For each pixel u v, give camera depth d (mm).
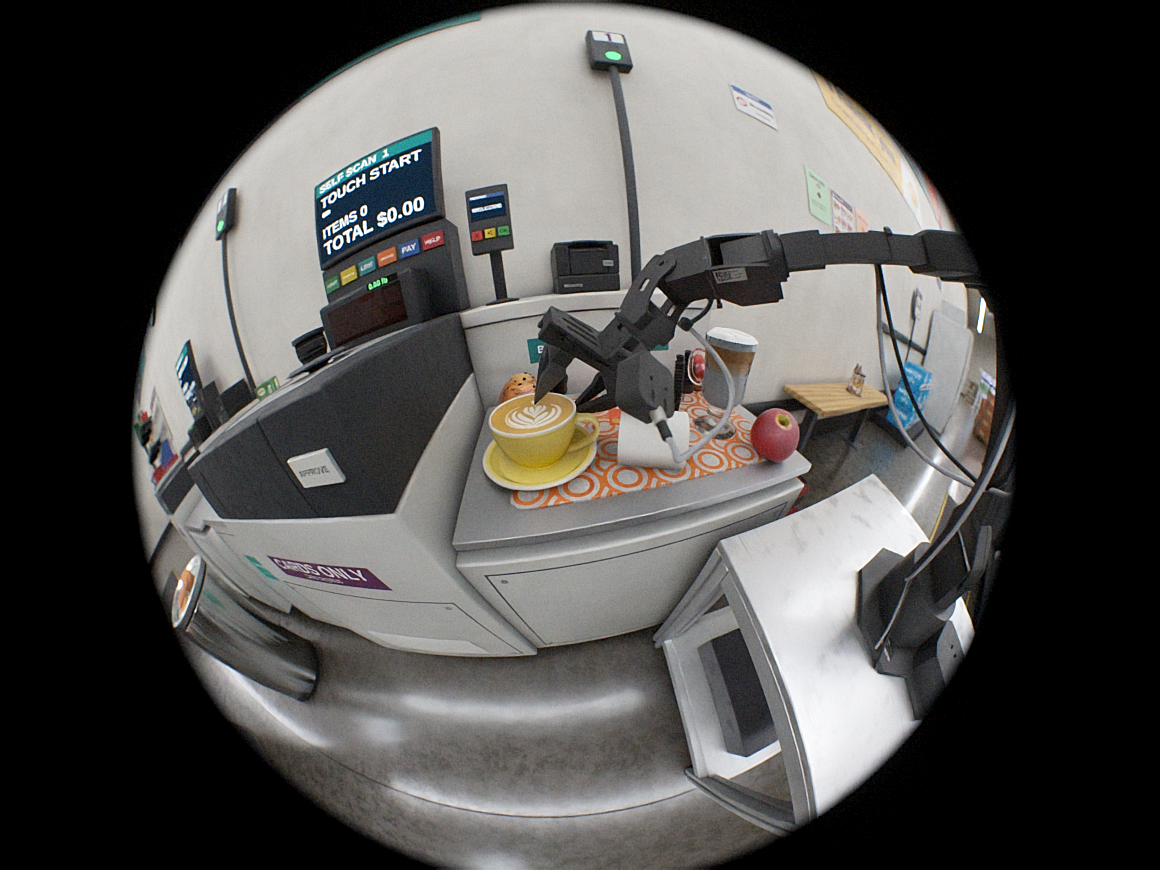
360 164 221
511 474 312
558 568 287
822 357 961
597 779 269
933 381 968
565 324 222
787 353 927
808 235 88
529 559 270
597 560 289
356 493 157
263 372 548
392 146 224
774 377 997
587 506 277
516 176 465
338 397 124
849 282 688
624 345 218
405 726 342
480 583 291
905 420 981
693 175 484
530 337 457
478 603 299
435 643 414
